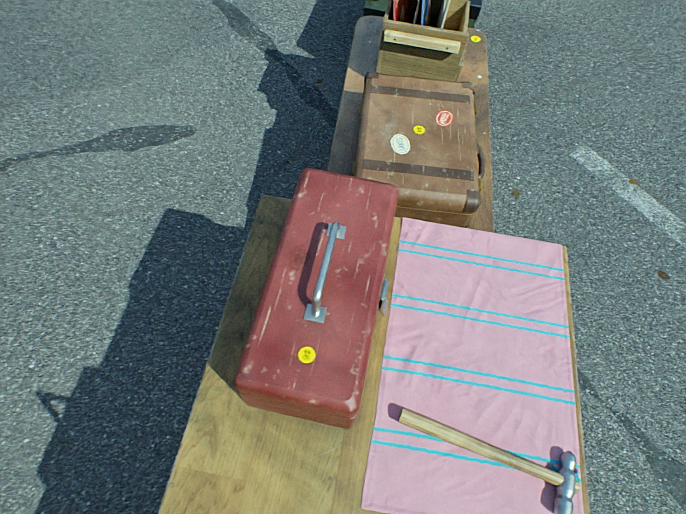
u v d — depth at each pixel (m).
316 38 2.308
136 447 1.342
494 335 0.761
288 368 0.573
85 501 1.270
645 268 1.710
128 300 1.570
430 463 0.660
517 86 2.186
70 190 1.789
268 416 0.685
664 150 2.014
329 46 2.281
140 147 1.910
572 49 2.342
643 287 1.669
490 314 0.779
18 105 2.003
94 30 2.274
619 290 1.660
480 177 1.248
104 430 1.362
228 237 1.709
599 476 1.349
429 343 0.750
